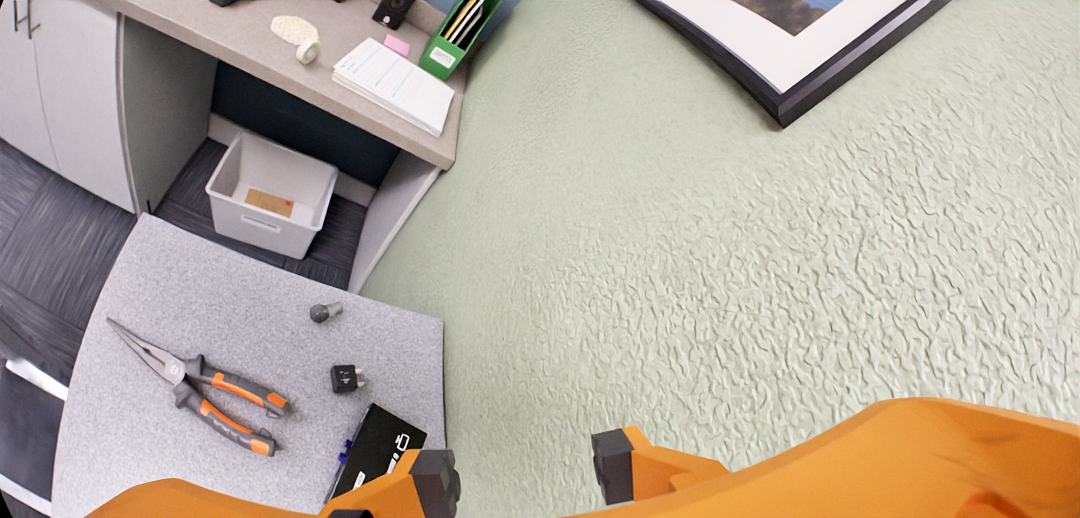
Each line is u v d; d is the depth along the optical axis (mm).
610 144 361
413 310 625
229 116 956
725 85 271
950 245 114
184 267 240
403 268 764
